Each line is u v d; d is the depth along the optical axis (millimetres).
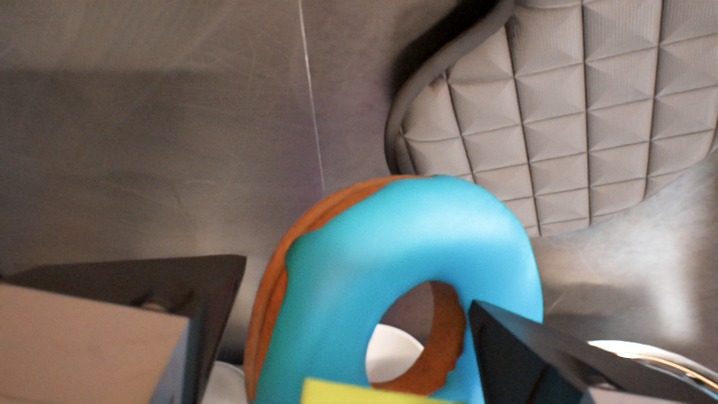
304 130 259
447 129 210
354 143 266
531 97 195
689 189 282
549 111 200
